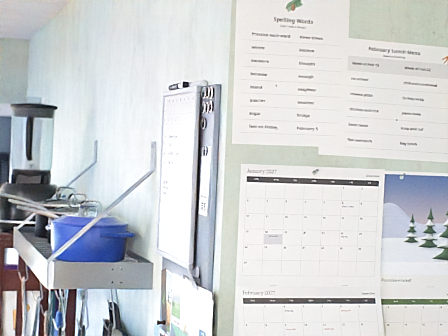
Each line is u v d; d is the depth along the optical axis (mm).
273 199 1798
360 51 1843
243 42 1780
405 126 1874
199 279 1854
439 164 1897
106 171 2932
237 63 1778
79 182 3434
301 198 1813
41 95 4671
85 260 2342
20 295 3257
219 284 1784
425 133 1886
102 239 2347
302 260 1819
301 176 1811
